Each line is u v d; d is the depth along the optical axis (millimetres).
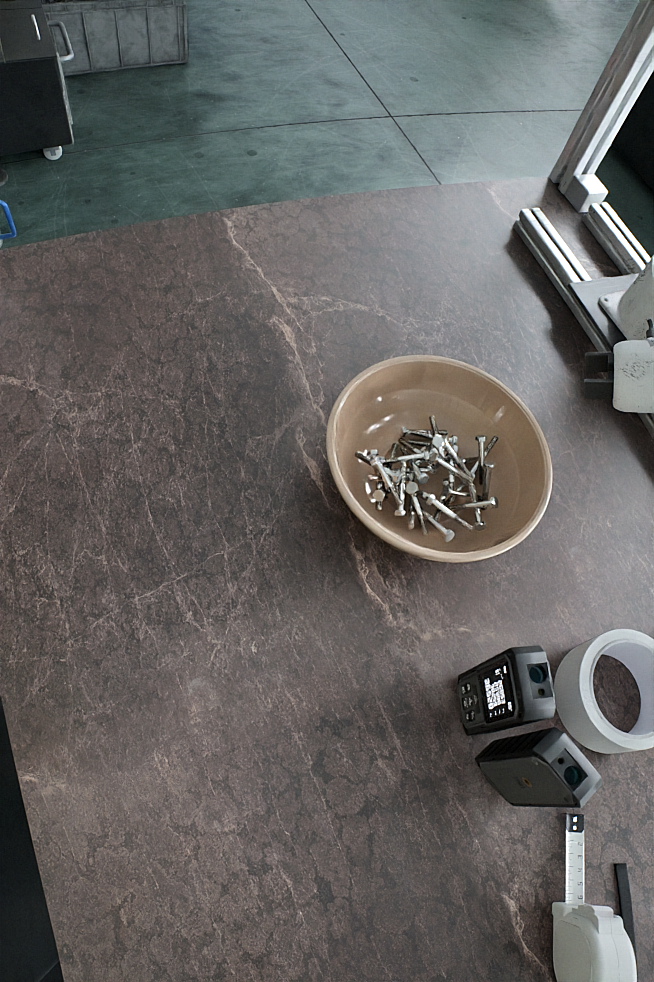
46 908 793
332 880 435
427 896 439
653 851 474
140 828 431
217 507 550
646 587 580
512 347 685
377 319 671
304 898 427
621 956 380
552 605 557
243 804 450
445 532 523
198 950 402
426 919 432
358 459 569
